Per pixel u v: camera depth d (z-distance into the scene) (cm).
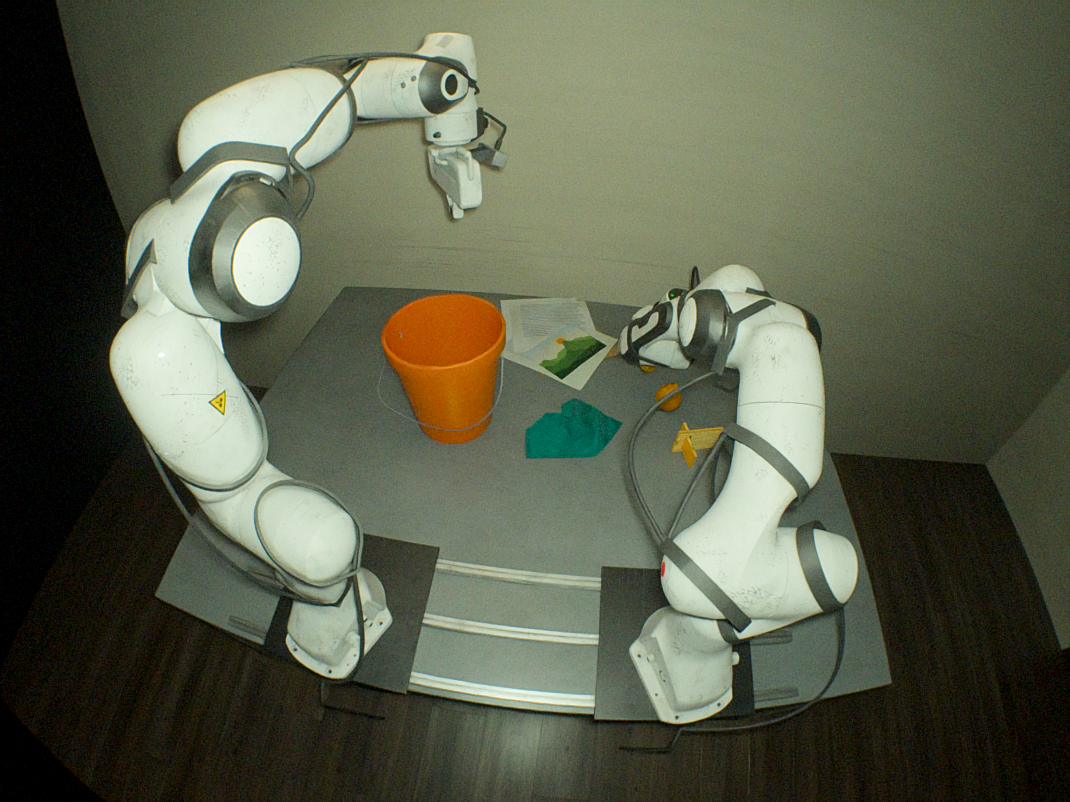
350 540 44.9
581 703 60.0
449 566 77.9
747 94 94.5
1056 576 107.8
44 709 74.6
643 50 91.8
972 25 53.9
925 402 158.8
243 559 76.0
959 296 118.1
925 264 114.5
